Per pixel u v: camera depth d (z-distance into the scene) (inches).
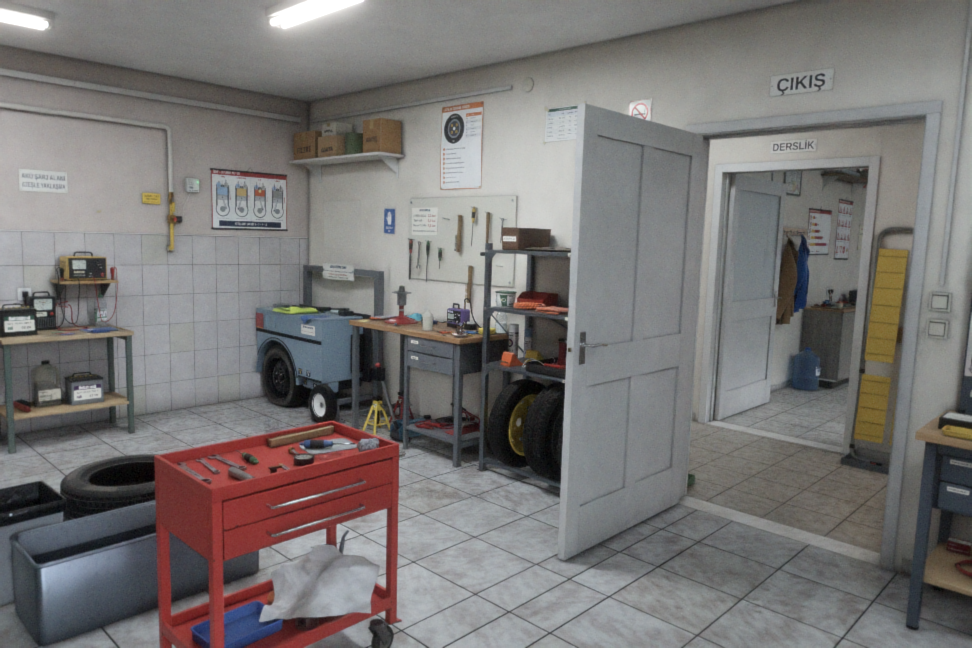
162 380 224.39
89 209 203.98
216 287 234.13
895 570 128.97
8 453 179.72
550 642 102.51
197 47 181.53
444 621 107.27
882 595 119.52
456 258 203.18
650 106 157.21
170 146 216.24
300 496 83.62
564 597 115.59
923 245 121.99
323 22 156.79
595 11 143.69
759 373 257.51
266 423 215.35
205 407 232.54
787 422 236.21
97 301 198.77
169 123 217.61
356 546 132.18
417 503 154.43
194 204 225.84
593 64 167.09
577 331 123.66
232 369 241.24
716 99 146.64
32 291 195.79
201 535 78.02
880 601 117.45
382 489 92.74
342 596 92.40
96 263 199.38
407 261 219.48
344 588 92.52
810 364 300.38
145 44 180.13
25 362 196.38
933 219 121.17
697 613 111.85
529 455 159.68
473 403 203.17
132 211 212.52
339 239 244.10
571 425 125.35
